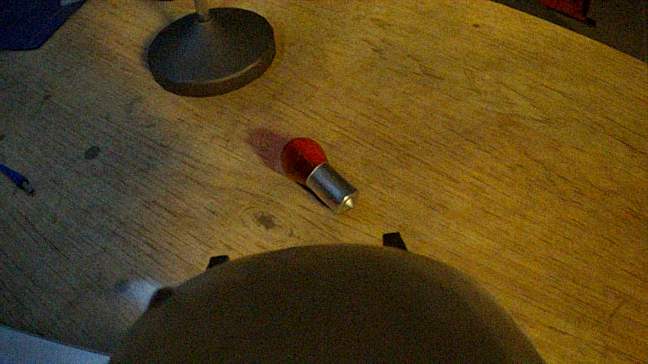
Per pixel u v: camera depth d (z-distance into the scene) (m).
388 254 0.062
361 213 0.201
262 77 0.261
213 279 0.059
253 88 0.255
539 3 1.595
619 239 0.188
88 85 0.263
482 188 0.208
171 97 0.252
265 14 0.306
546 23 0.303
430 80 0.258
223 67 0.246
